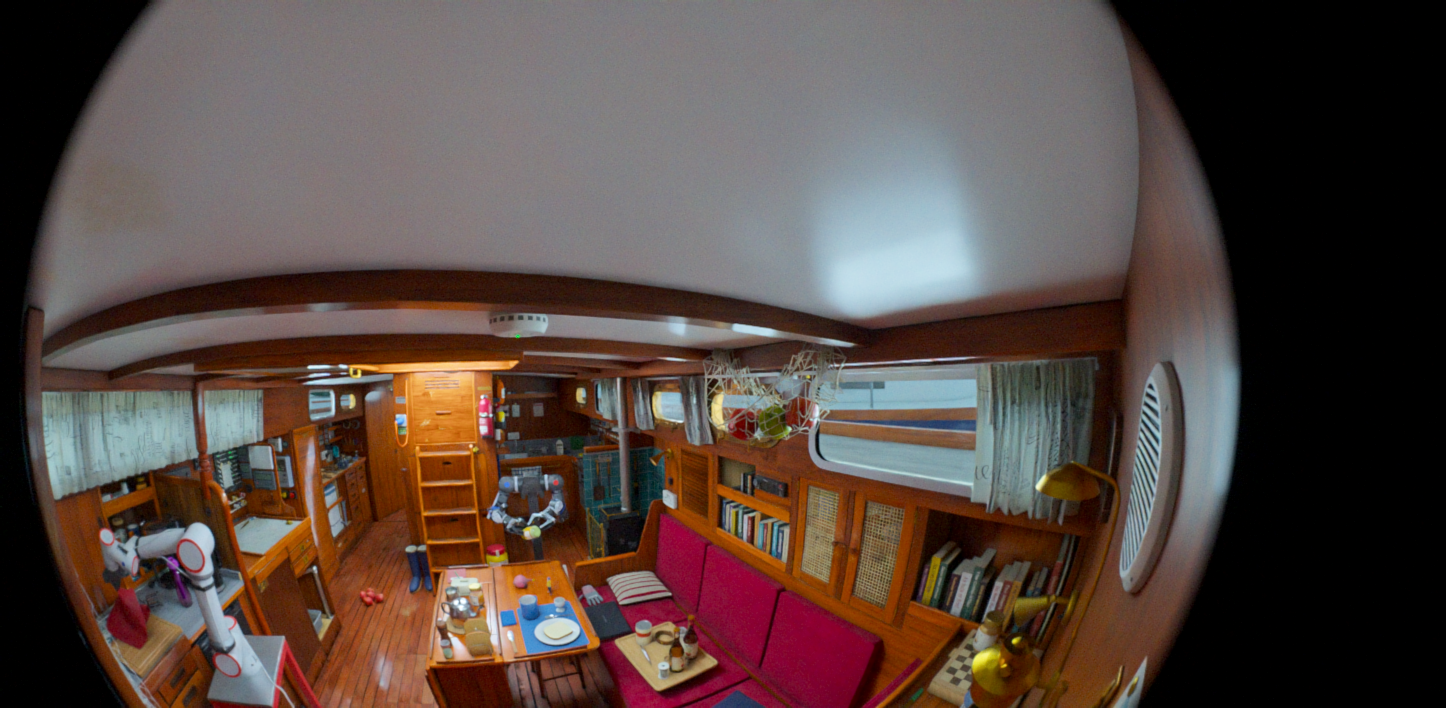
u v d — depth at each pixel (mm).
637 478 2769
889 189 172
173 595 484
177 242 133
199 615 510
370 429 4102
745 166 178
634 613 1853
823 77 101
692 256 332
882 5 57
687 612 1840
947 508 649
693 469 2078
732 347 1006
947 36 56
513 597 1576
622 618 1777
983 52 53
